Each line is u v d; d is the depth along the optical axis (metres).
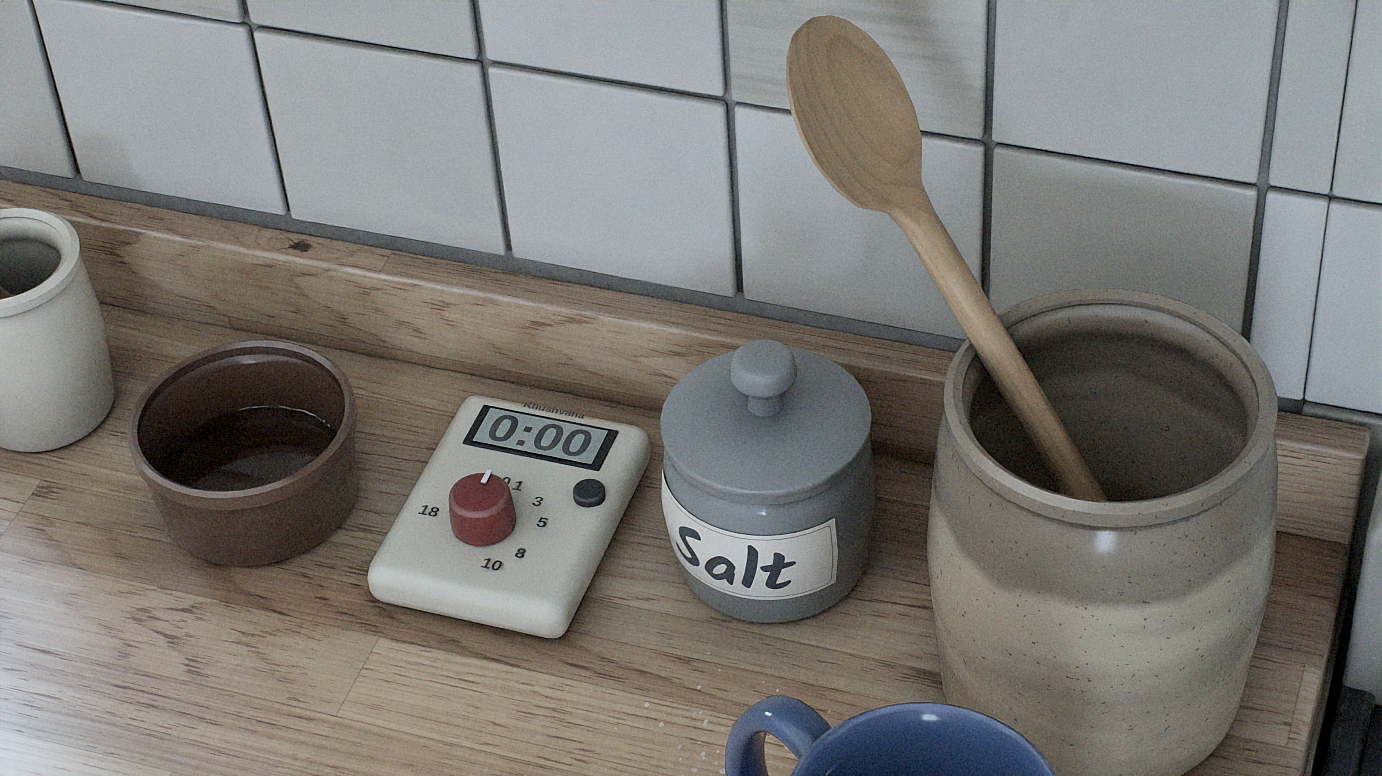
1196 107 0.963
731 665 1.028
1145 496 1.010
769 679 1.022
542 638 1.044
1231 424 0.951
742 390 0.992
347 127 1.109
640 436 1.093
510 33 1.046
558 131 1.072
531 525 1.058
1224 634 0.918
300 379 1.111
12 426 1.121
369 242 1.168
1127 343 0.959
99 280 1.193
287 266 1.146
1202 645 0.914
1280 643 1.020
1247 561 0.906
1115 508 0.868
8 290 1.145
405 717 1.018
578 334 1.116
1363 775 1.025
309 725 1.018
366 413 1.143
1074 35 0.959
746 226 1.074
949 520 0.920
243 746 1.012
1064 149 0.994
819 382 1.020
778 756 0.994
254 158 1.140
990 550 0.902
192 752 1.012
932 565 0.950
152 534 1.097
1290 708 0.997
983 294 0.920
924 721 0.820
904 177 0.905
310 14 1.072
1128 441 0.997
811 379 1.021
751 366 0.989
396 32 1.064
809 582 1.021
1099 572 0.884
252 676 1.038
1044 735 0.948
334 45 1.080
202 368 1.107
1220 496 0.875
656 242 1.096
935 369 1.069
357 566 1.077
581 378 1.134
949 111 1.000
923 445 1.094
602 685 1.024
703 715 1.011
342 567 1.077
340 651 1.045
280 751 1.010
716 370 1.030
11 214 1.118
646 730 1.007
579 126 1.067
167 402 1.099
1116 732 0.939
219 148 1.143
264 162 1.140
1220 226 0.996
